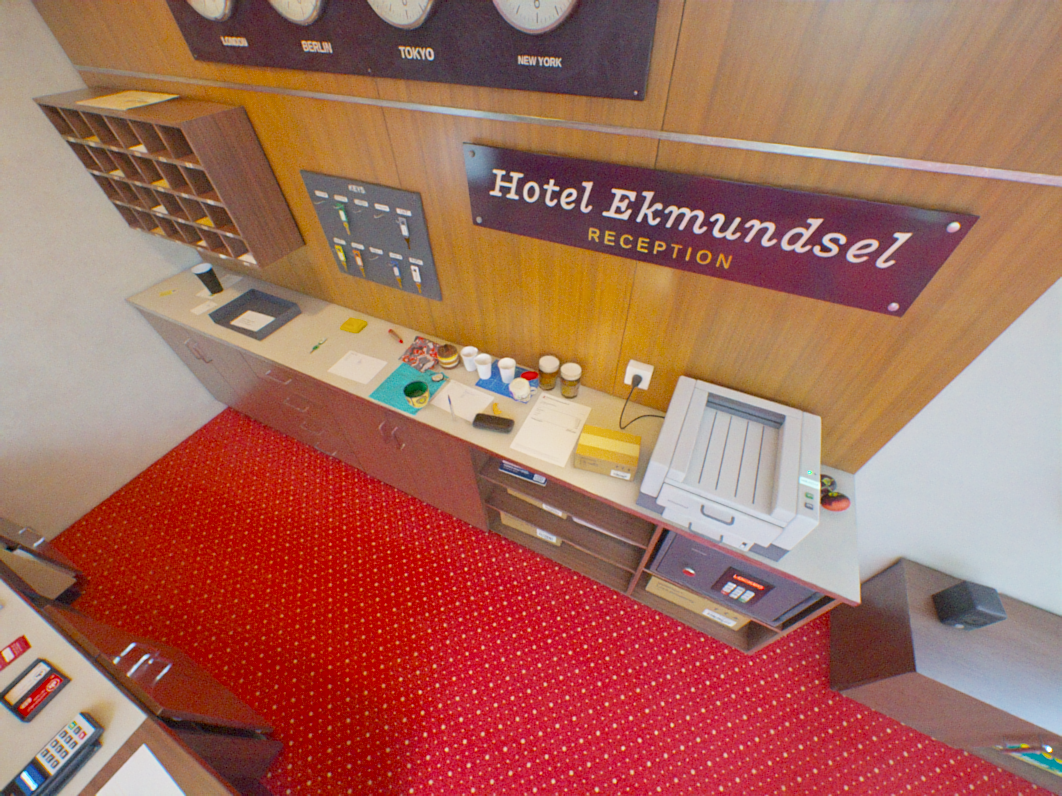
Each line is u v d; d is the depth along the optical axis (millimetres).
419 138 1248
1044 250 803
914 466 1263
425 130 1221
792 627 1398
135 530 2220
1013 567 1347
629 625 1869
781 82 810
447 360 1701
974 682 1256
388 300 1864
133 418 2355
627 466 1300
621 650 1802
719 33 803
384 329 1941
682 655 1785
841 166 854
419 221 1447
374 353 1823
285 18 1133
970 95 715
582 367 1593
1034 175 741
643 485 1206
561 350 1583
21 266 1798
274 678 1750
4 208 1706
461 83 1071
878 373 1104
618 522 1547
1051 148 714
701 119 907
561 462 1411
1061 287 842
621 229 1124
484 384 1674
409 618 1902
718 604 1527
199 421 2693
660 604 1828
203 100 1545
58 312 1946
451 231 1433
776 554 1141
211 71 1435
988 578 1423
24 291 1828
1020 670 1276
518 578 2018
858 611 1685
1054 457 1066
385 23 1056
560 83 970
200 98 1545
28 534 1979
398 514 2261
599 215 1126
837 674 1678
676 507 1184
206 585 2017
